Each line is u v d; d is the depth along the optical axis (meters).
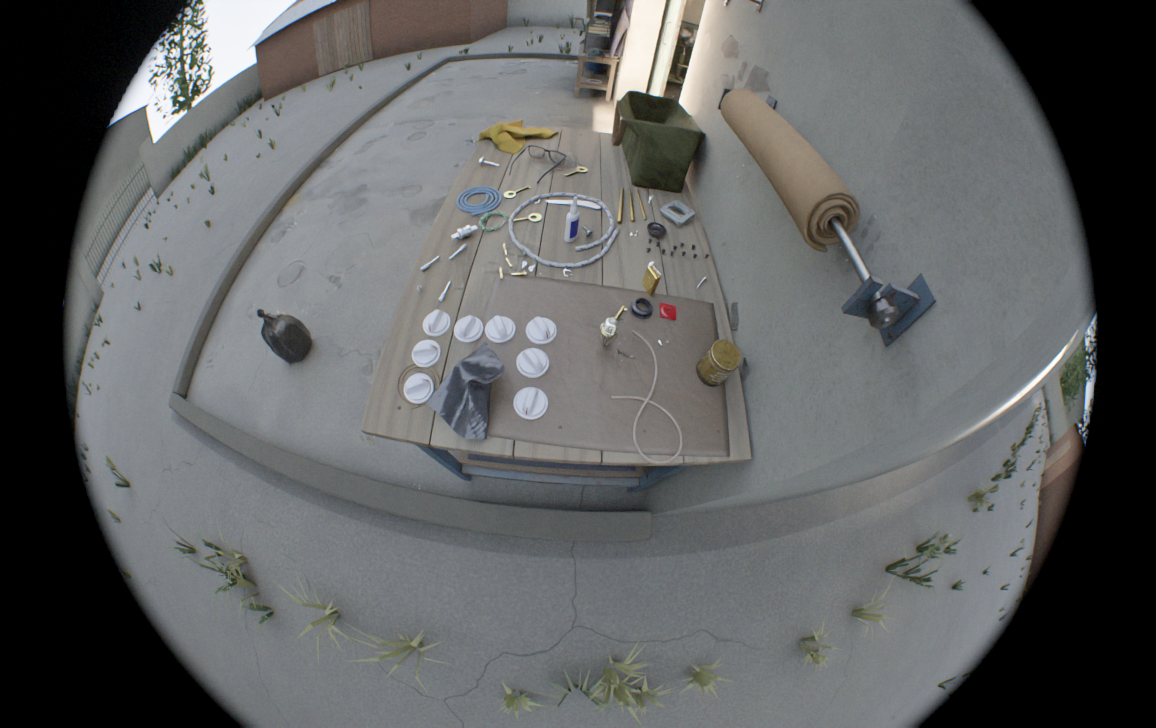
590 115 3.084
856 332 0.360
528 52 4.616
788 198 0.350
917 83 0.147
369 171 2.281
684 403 0.629
